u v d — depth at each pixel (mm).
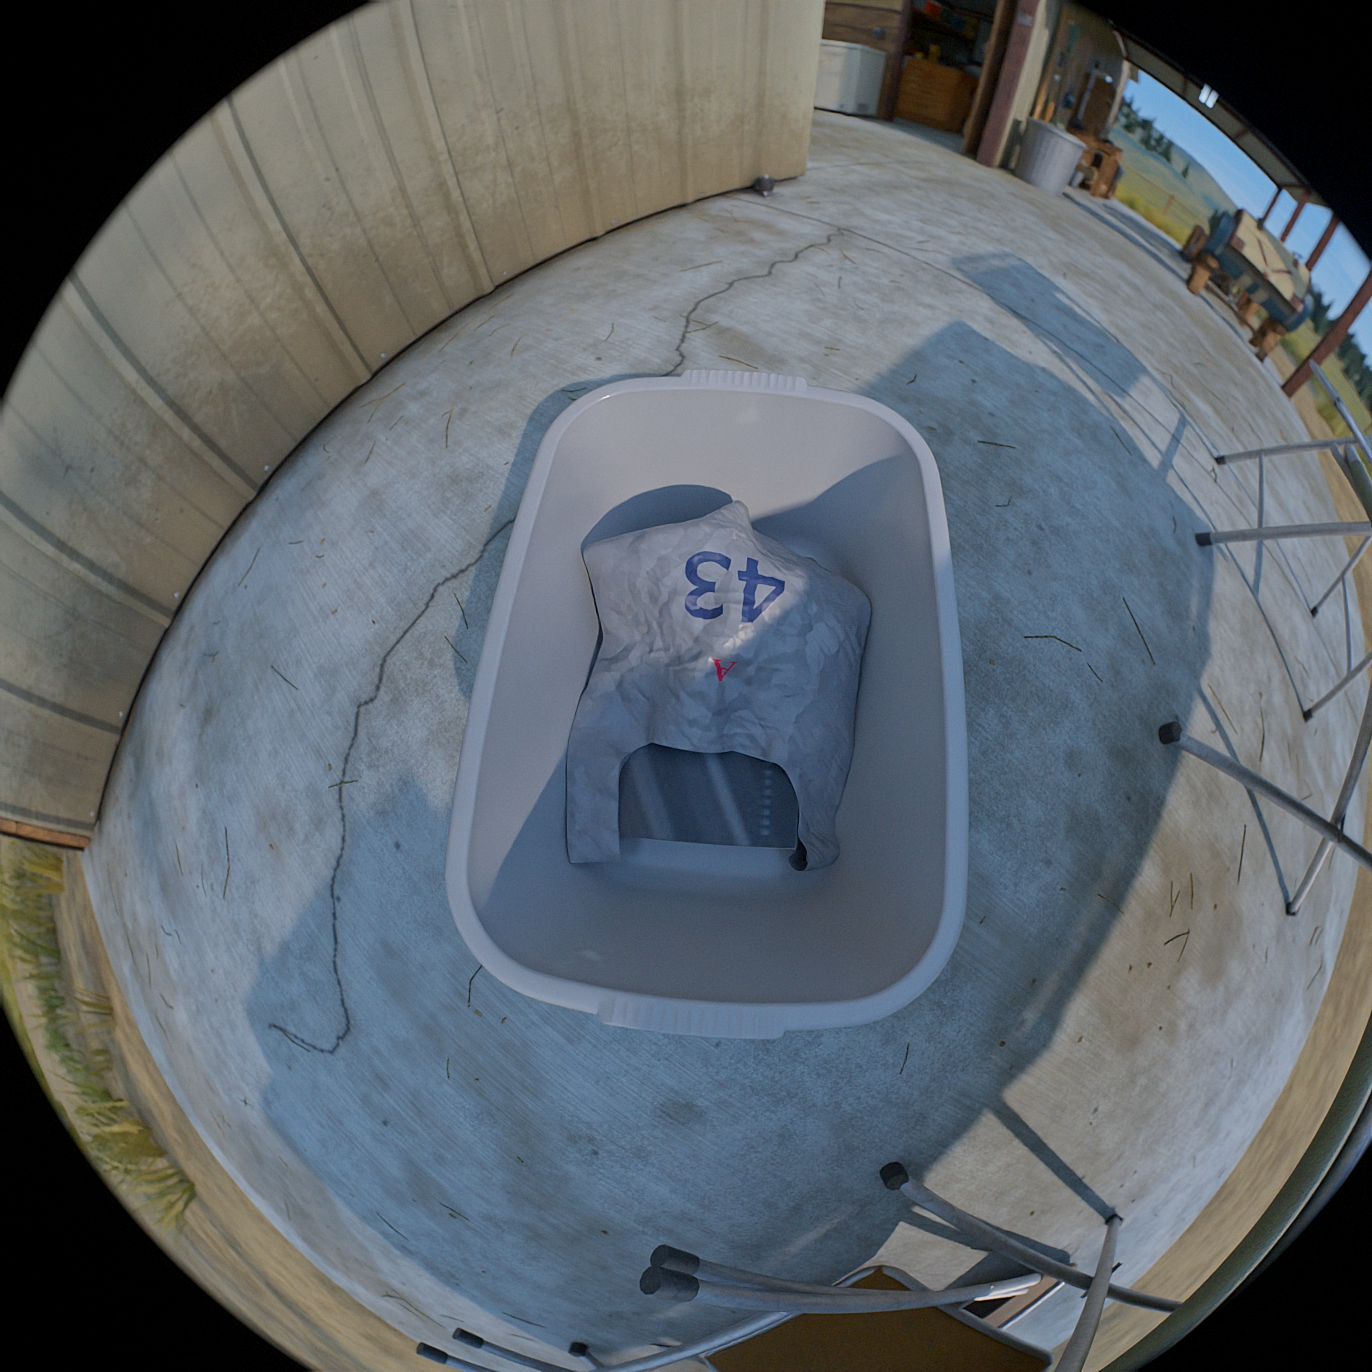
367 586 507
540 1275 274
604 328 632
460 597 501
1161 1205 234
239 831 420
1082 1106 342
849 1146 352
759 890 416
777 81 485
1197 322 977
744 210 802
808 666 396
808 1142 355
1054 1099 351
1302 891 329
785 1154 351
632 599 399
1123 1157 301
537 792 358
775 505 470
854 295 673
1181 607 517
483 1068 370
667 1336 238
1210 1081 314
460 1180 320
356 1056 357
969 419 586
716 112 535
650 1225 318
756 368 598
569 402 581
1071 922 411
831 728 412
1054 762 458
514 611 329
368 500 545
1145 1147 299
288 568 520
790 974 281
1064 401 621
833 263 712
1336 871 382
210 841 412
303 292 354
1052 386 630
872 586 427
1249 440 704
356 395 620
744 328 629
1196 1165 250
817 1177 341
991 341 656
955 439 572
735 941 327
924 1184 330
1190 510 576
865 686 426
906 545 373
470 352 629
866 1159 346
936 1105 362
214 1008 339
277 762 446
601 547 392
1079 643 495
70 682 259
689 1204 330
